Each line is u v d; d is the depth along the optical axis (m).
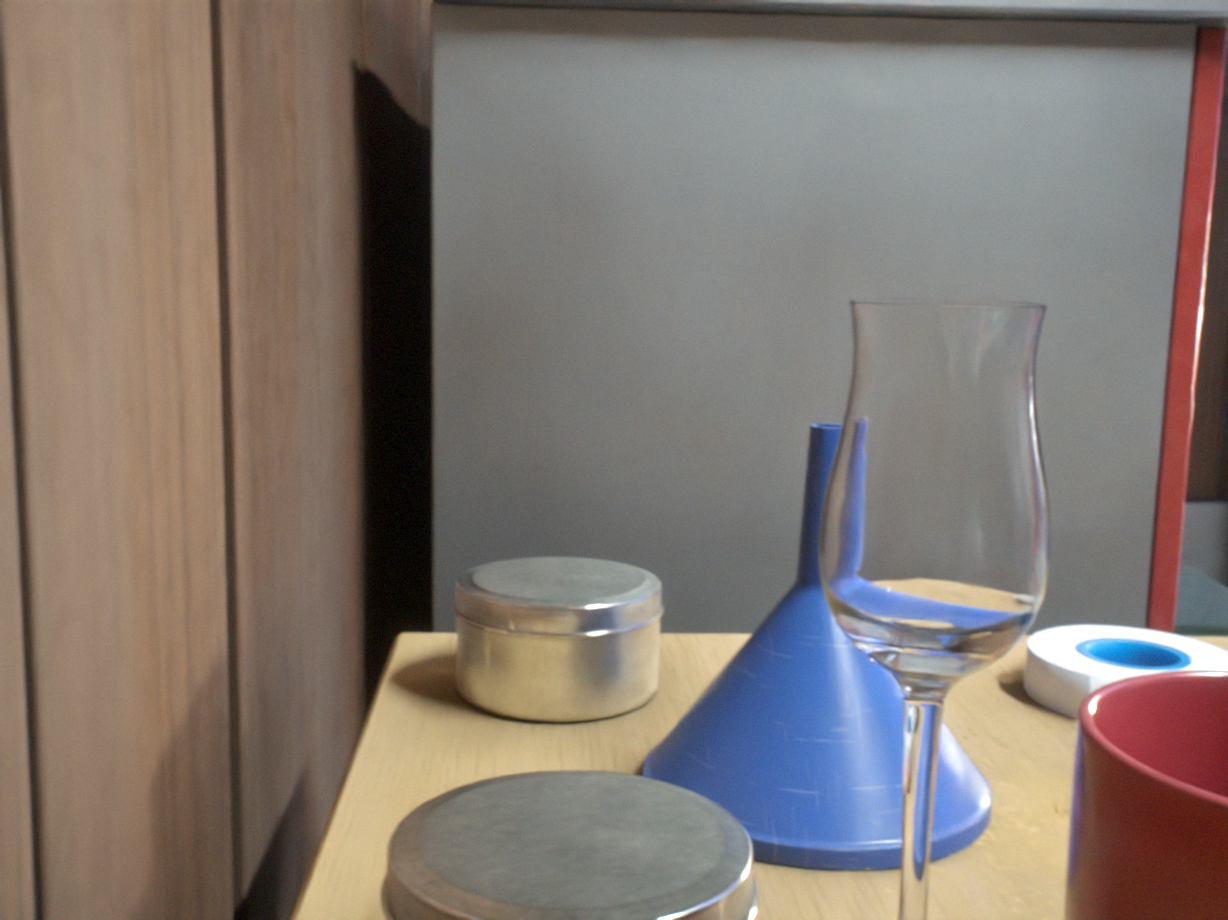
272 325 0.574
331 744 0.765
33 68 0.311
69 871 0.340
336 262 0.763
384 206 0.974
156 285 0.409
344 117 0.789
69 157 0.334
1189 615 2.524
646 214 0.815
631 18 0.796
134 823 0.394
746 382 0.834
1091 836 0.236
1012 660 0.605
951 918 0.370
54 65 0.324
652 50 0.800
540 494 0.838
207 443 0.473
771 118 0.810
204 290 0.467
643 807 0.322
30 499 0.312
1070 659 0.544
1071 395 0.846
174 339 0.429
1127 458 0.855
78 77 0.340
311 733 0.685
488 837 0.305
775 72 0.806
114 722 0.374
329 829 0.418
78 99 0.340
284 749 0.613
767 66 0.805
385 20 0.972
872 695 0.420
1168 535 0.866
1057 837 0.420
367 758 0.475
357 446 0.857
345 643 0.815
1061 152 0.822
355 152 0.836
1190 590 2.712
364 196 0.884
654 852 0.299
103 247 0.360
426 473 1.354
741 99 0.807
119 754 0.379
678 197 0.814
